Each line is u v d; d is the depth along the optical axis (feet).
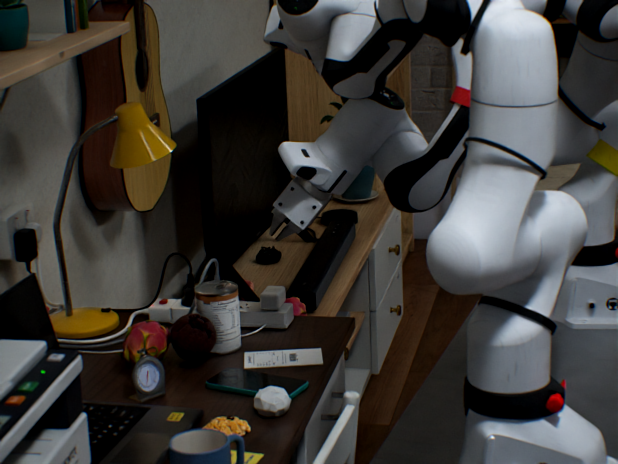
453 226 5.815
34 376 5.566
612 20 7.031
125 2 9.390
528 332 6.040
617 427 6.813
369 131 7.251
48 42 7.406
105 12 9.311
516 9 5.785
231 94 10.922
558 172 21.348
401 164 7.268
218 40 12.646
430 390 7.348
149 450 6.592
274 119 12.214
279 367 7.640
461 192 5.909
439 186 7.271
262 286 11.487
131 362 7.803
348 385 12.661
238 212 11.197
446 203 18.069
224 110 10.751
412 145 7.349
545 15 5.978
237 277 10.948
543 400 6.125
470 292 5.847
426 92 17.739
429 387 7.387
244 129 11.304
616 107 8.001
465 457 6.319
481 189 5.833
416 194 7.239
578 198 8.061
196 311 7.873
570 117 7.806
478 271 5.765
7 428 5.099
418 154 7.252
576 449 6.089
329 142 7.346
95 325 8.242
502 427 6.131
